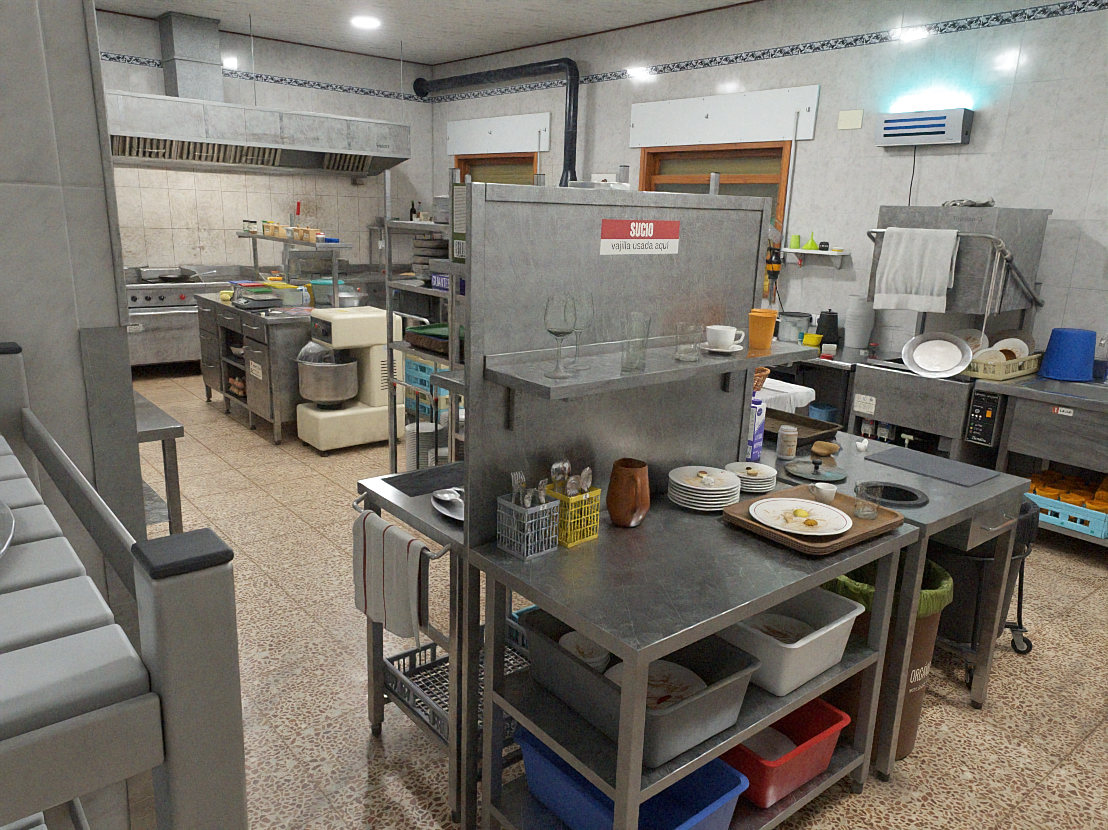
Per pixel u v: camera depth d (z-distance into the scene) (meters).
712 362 2.144
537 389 1.824
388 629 2.320
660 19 6.816
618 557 2.035
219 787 0.311
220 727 0.306
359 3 6.669
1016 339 4.770
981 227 4.370
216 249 8.435
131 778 0.812
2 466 0.504
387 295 4.490
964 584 3.109
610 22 6.990
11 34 0.631
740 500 2.467
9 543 0.381
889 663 2.560
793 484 2.661
